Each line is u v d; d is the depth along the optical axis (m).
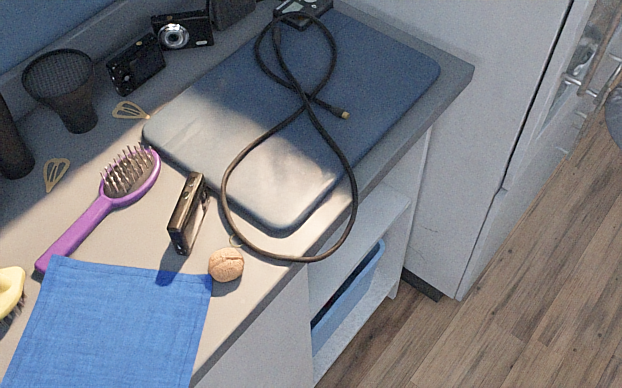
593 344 1.607
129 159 0.813
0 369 0.685
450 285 1.547
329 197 0.818
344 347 1.495
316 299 1.159
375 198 1.294
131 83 0.920
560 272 1.732
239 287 0.741
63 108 0.825
